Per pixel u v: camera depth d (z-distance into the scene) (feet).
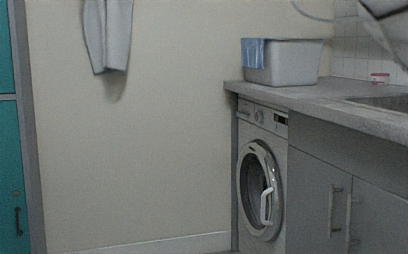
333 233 4.676
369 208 4.064
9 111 5.158
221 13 7.202
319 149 4.831
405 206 3.611
